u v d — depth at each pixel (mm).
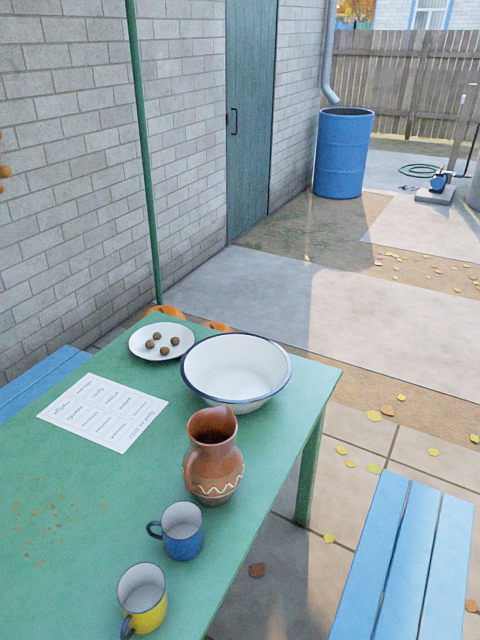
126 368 1458
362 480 1993
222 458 963
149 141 2800
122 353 1524
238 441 1208
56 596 885
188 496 1068
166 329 1619
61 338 2577
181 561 937
